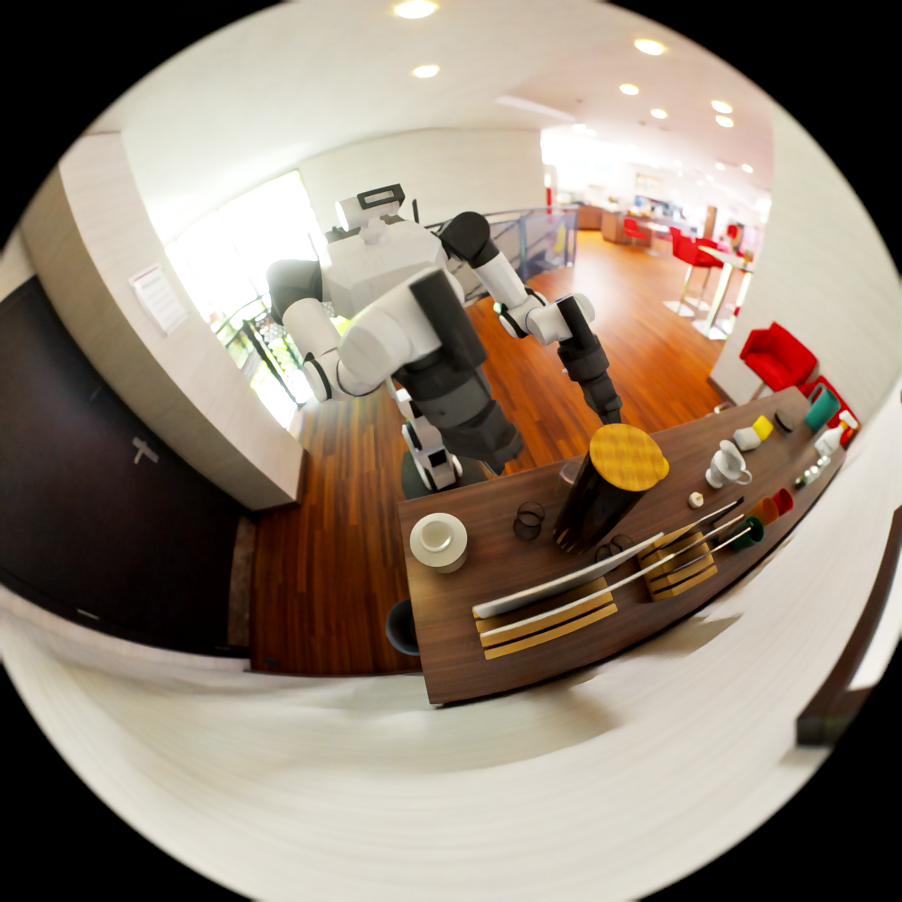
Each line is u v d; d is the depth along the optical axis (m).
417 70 0.641
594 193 5.524
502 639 0.380
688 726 0.088
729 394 1.657
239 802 0.054
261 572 1.513
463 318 0.220
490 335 2.669
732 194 3.319
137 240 0.475
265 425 1.566
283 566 1.525
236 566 1.380
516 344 2.509
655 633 0.418
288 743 0.202
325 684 0.812
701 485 0.535
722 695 0.095
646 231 4.611
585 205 5.479
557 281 3.445
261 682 0.739
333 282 0.465
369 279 0.471
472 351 0.238
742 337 1.327
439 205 3.614
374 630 1.248
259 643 1.224
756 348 1.070
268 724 0.265
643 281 3.369
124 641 0.472
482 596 0.502
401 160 2.834
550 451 1.735
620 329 2.500
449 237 0.500
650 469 0.289
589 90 0.842
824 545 0.151
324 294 0.512
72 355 0.428
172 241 2.531
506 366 2.320
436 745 0.215
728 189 3.227
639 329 2.476
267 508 1.730
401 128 2.049
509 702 0.341
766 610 0.168
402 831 0.062
